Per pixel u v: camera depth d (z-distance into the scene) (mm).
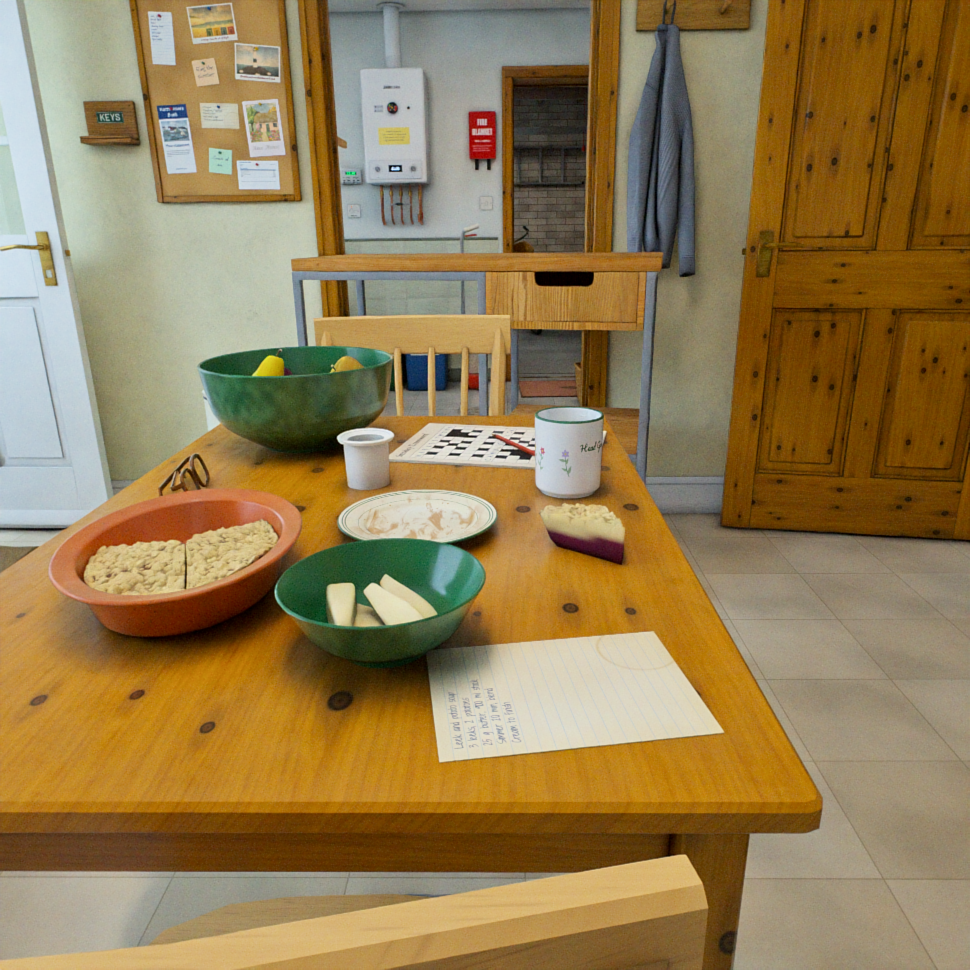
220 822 426
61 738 481
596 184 2596
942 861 1329
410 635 509
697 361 2801
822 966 1142
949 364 2500
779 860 1335
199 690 530
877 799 1474
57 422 2746
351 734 482
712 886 474
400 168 4915
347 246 5355
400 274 2123
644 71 2498
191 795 431
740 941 1184
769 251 2483
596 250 2665
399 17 4901
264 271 2719
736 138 2558
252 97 2527
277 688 532
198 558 641
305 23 2450
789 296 2521
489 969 178
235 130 2560
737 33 2459
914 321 2484
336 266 2156
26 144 2433
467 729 484
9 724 496
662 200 2461
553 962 181
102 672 554
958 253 2389
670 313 2747
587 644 582
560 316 2060
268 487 955
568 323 2063
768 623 2137
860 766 1565
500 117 5081
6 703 518
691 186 2456
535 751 463
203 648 584
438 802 424
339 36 4940
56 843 488
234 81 2513
